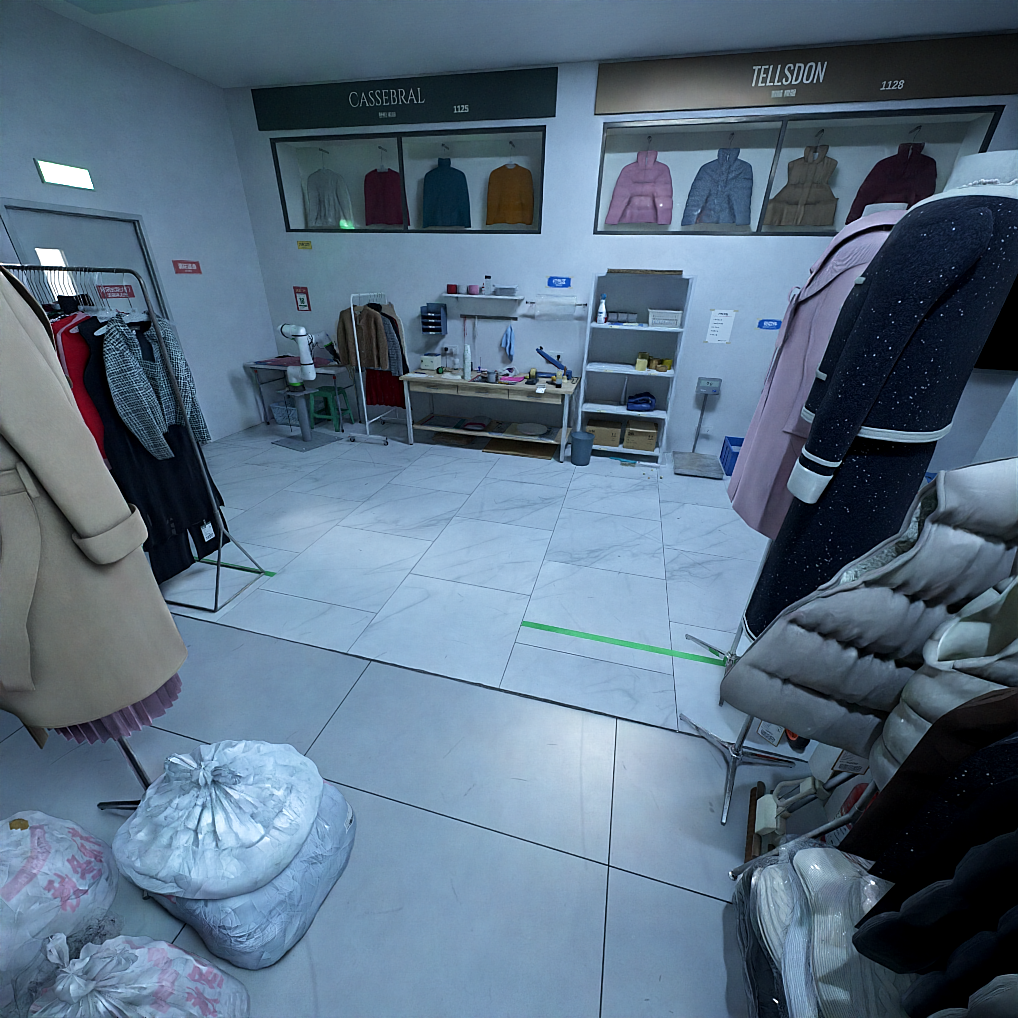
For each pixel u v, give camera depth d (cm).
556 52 356.7
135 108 375.8
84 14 321.0
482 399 524.1
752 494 170.3
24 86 309.2
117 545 91.7
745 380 445.3
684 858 149.0
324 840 128.8
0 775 167.5
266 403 558.4
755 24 310.1
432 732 187.5
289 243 499.5
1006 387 395.5
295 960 124.7
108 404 202.7
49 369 83.0
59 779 166.7
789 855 109.9
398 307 500.6
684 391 464.2
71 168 338.3
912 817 68.3
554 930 131.8
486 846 150.7
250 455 458.5
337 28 330.3
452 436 503.8
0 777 166.9
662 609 260.9
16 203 312.8
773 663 90.8
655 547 320.9
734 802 165.4
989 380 396.3
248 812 118.3
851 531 114.3
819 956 87.0
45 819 134.6
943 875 59.6
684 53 352.7
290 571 284.7
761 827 147.2
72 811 157.1
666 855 149.7
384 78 409.5
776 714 94.2
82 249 358.3
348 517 348.7
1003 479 66.1
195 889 111.7
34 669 94.3
